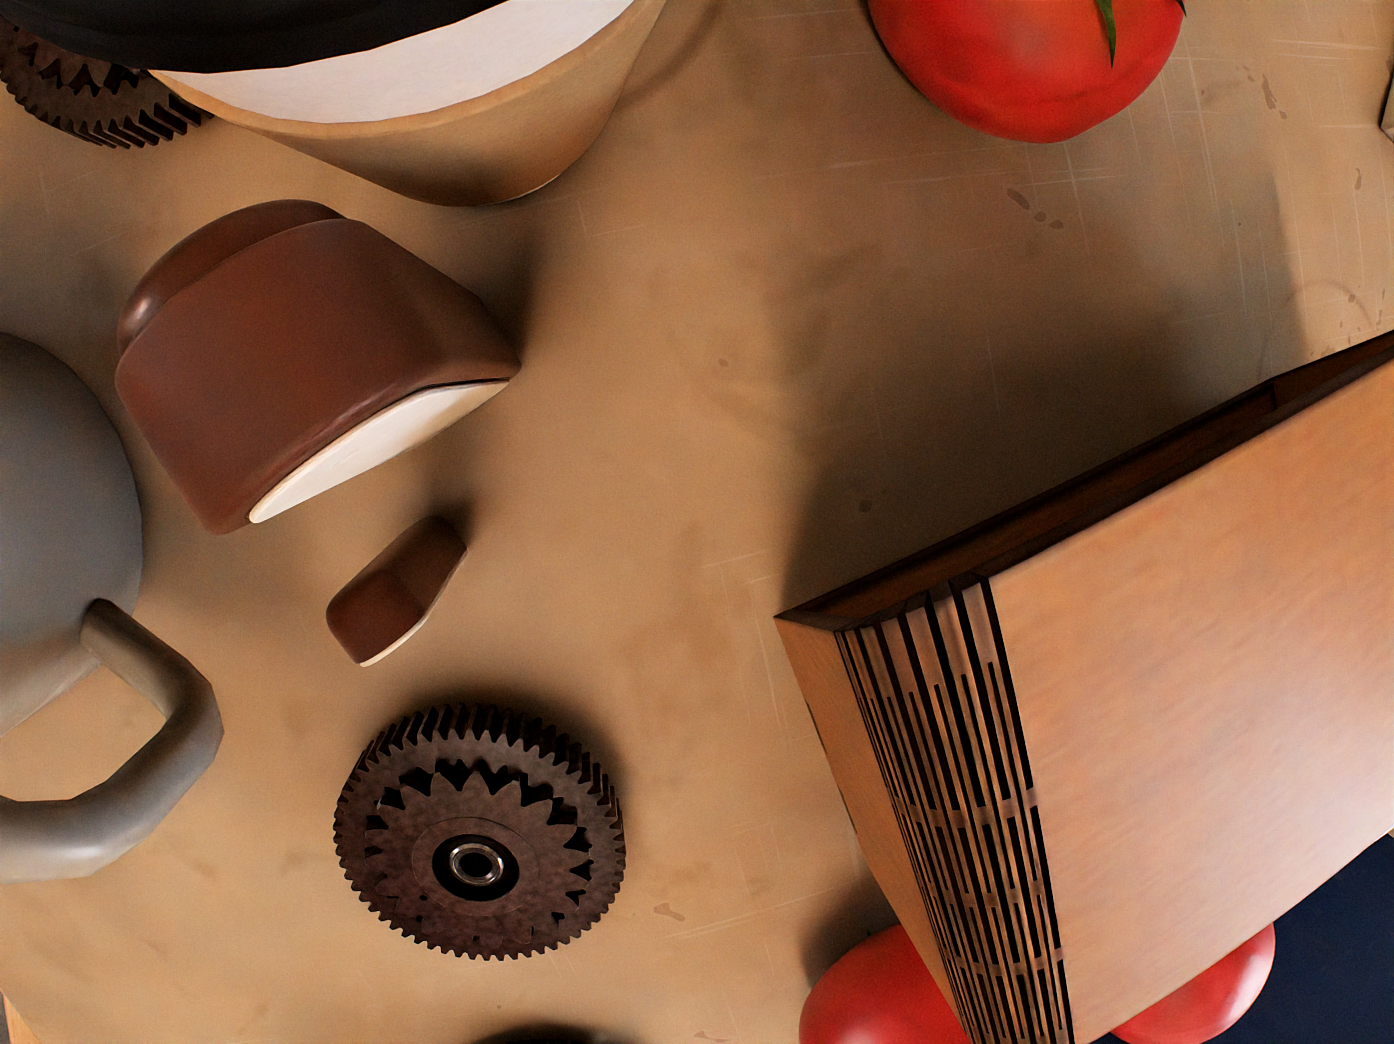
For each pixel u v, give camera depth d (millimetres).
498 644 139
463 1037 159
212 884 139
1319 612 78
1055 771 74
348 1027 153
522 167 86
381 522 130
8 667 83
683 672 146
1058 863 78
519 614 138
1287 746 83
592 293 128
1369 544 78
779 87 125
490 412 130
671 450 137
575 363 131
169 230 112
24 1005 137
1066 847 78
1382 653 83
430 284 68
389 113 52
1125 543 70
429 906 127
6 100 99
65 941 136
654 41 120
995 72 98
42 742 126
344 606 86
